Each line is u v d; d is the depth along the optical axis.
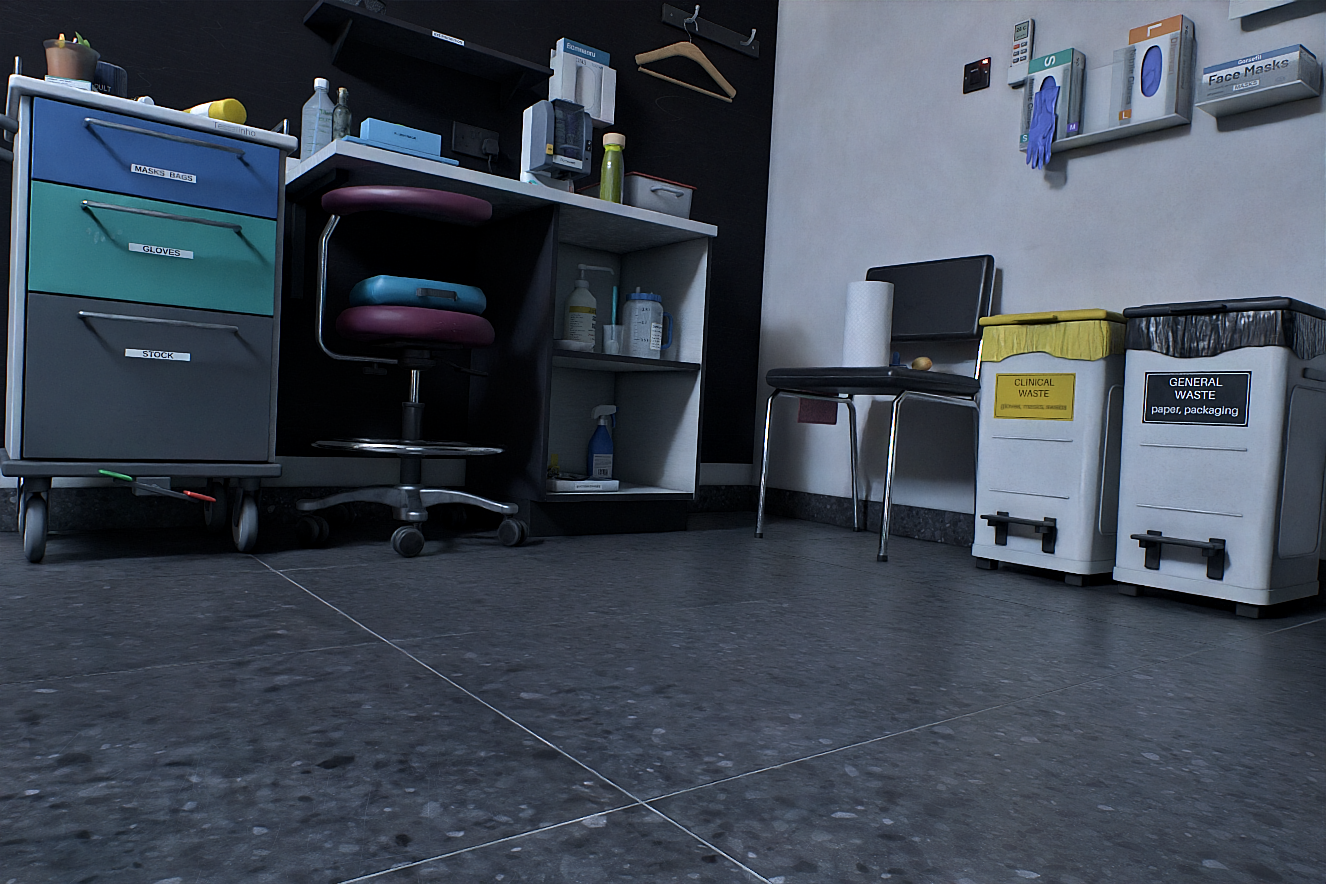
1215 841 0.751
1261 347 1.734
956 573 2.130
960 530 2.660
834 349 3.081
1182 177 2.198
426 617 1.404
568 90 2.736
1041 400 2.091
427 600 1.528
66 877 0.603
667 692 1.082
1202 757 0.953
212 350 1.786
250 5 2.256
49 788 0.736
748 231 3.312
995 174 2.605
